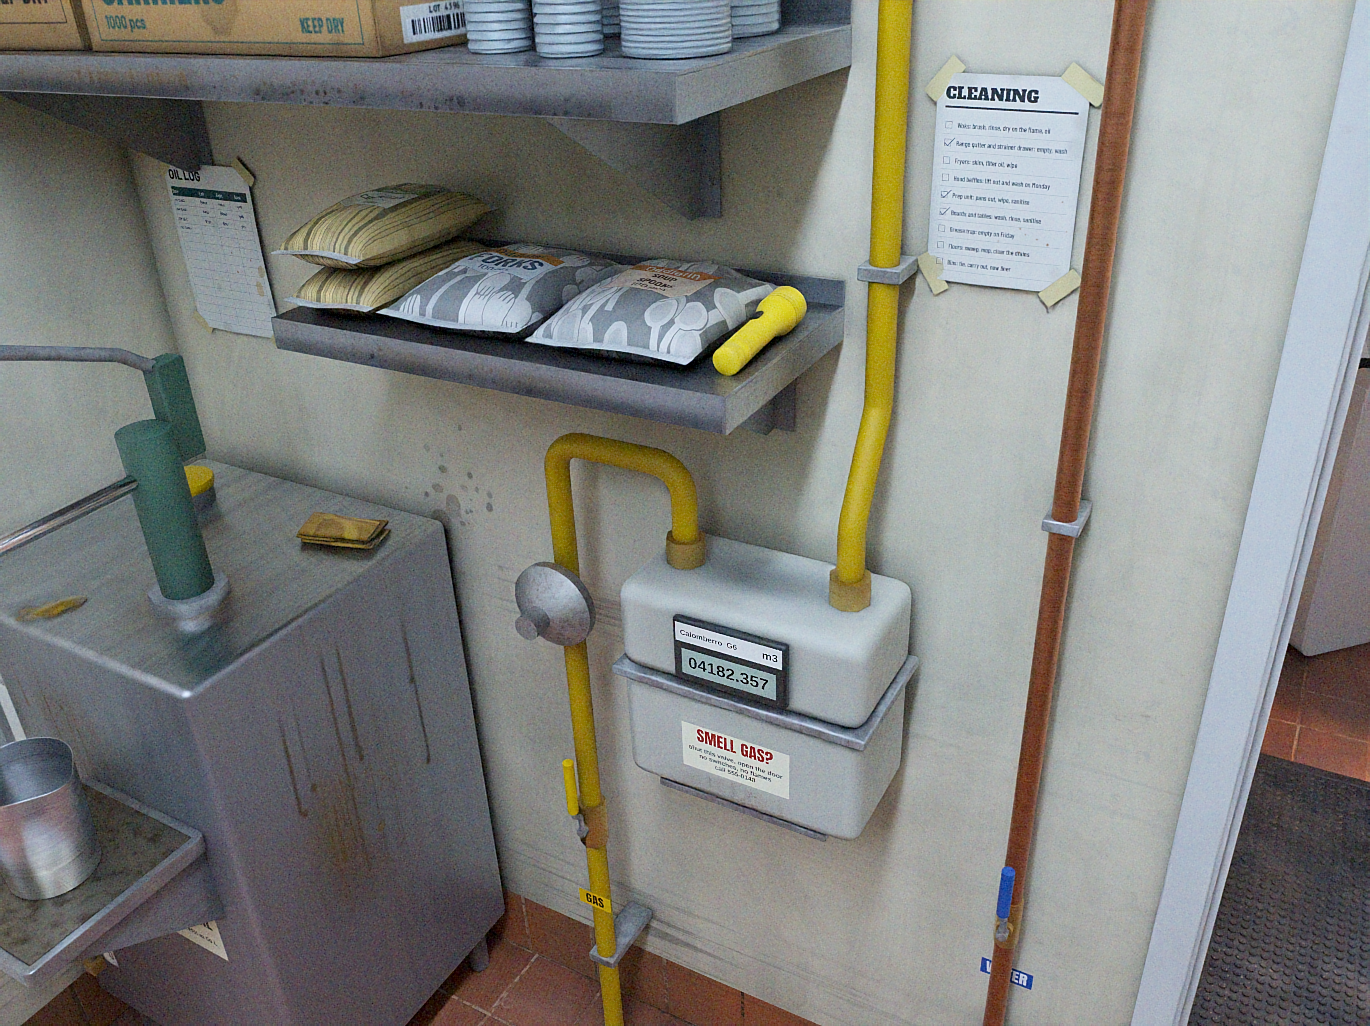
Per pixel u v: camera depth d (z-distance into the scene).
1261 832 2.440
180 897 1.547
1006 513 1.323
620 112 0.925
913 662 1.437
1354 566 2.864
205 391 1.982
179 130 1.687
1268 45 0.996
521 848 2.112
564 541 1.523
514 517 1.734
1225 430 1.159
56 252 1.741
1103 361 1.191
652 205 1.378
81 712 1.572
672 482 1.382
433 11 1.097
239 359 1.897
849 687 1.290
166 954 1.813
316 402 1.846
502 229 1.506
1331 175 1.003
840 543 1.301
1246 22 0.997
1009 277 1.195
